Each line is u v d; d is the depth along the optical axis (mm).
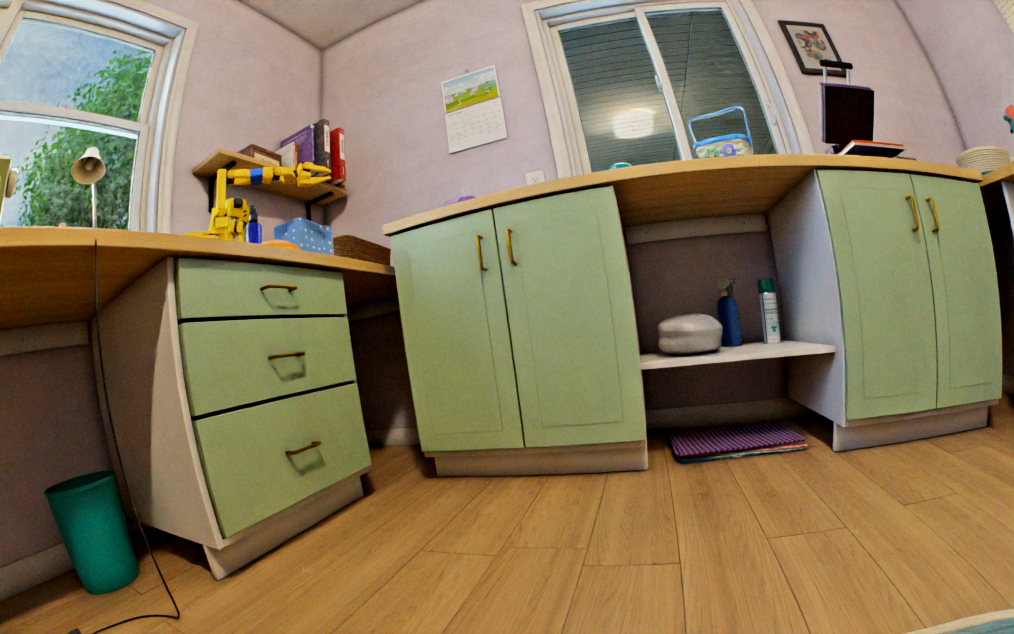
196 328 711
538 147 1594
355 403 1207
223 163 1227
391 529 1014
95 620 515
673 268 1510
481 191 1708
